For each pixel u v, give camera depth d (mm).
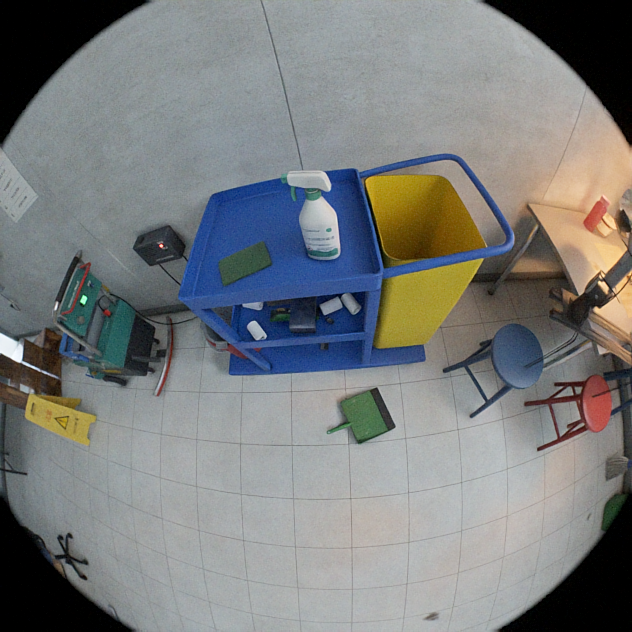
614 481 603
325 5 282
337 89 539
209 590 850
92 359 1140
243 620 731
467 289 1474
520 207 878
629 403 587
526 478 912
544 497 814
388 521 993
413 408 1236
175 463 1264
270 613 766
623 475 575
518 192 804
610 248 647
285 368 1272
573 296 574
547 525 711
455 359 1304
